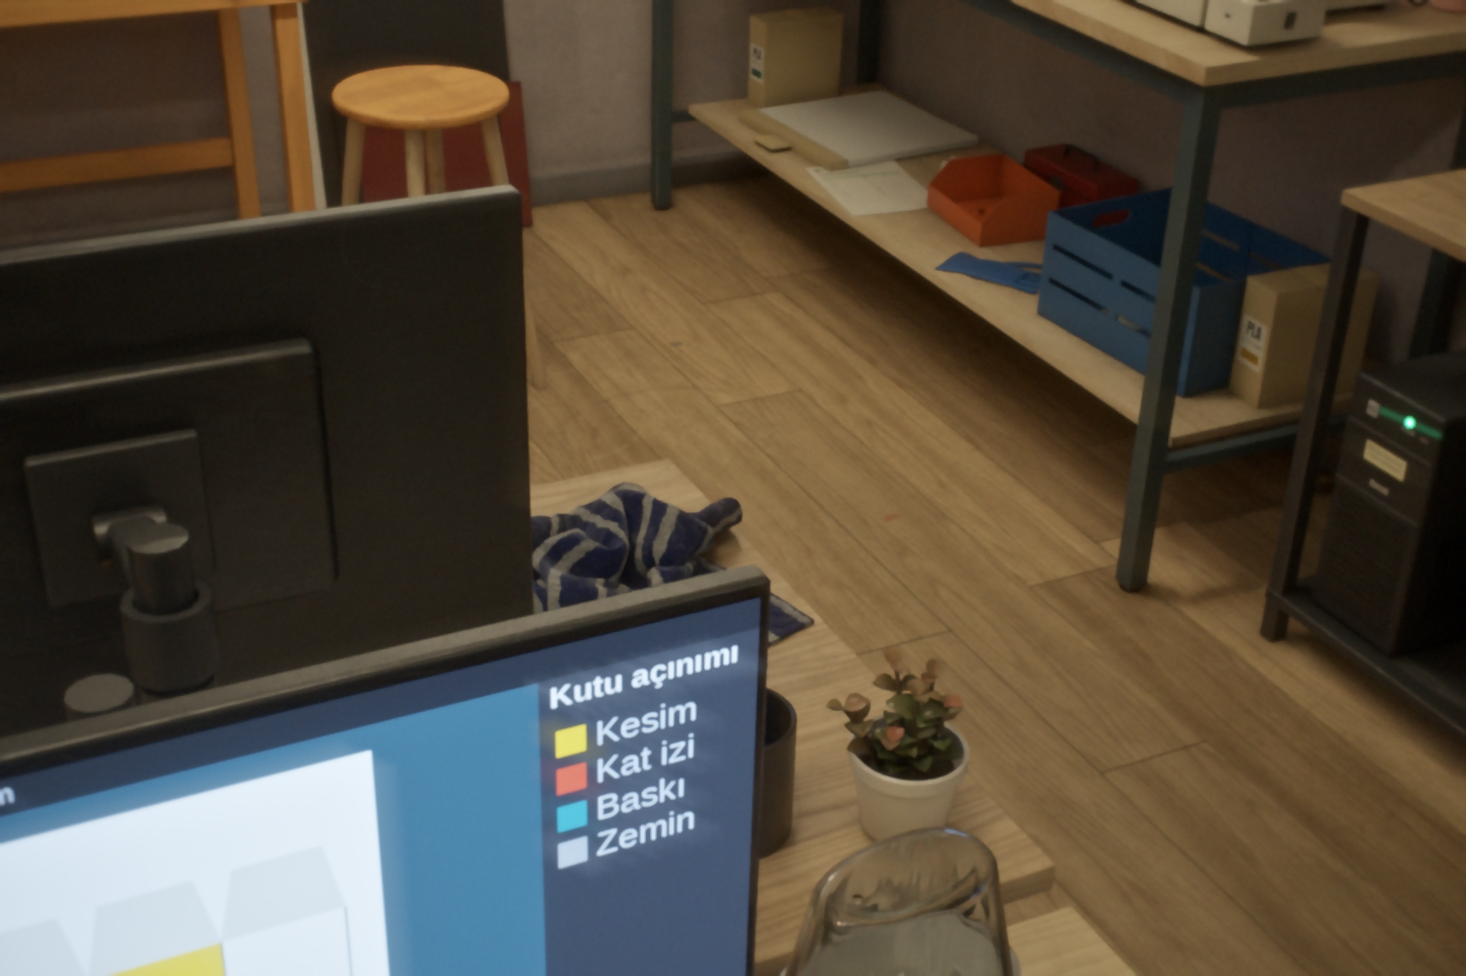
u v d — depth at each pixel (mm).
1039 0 3017
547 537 1743
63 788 725
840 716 1568
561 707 816
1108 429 3683
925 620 3066
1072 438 3646
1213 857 2571
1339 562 2898
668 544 1699
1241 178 3637
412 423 1236
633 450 3551
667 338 3997
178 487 1148
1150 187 3891
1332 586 2923
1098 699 2887
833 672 1624
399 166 4343
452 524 1285
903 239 3822
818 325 4078
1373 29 2879
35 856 733
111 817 740
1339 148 3389
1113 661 2980
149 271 1113
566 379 3809
